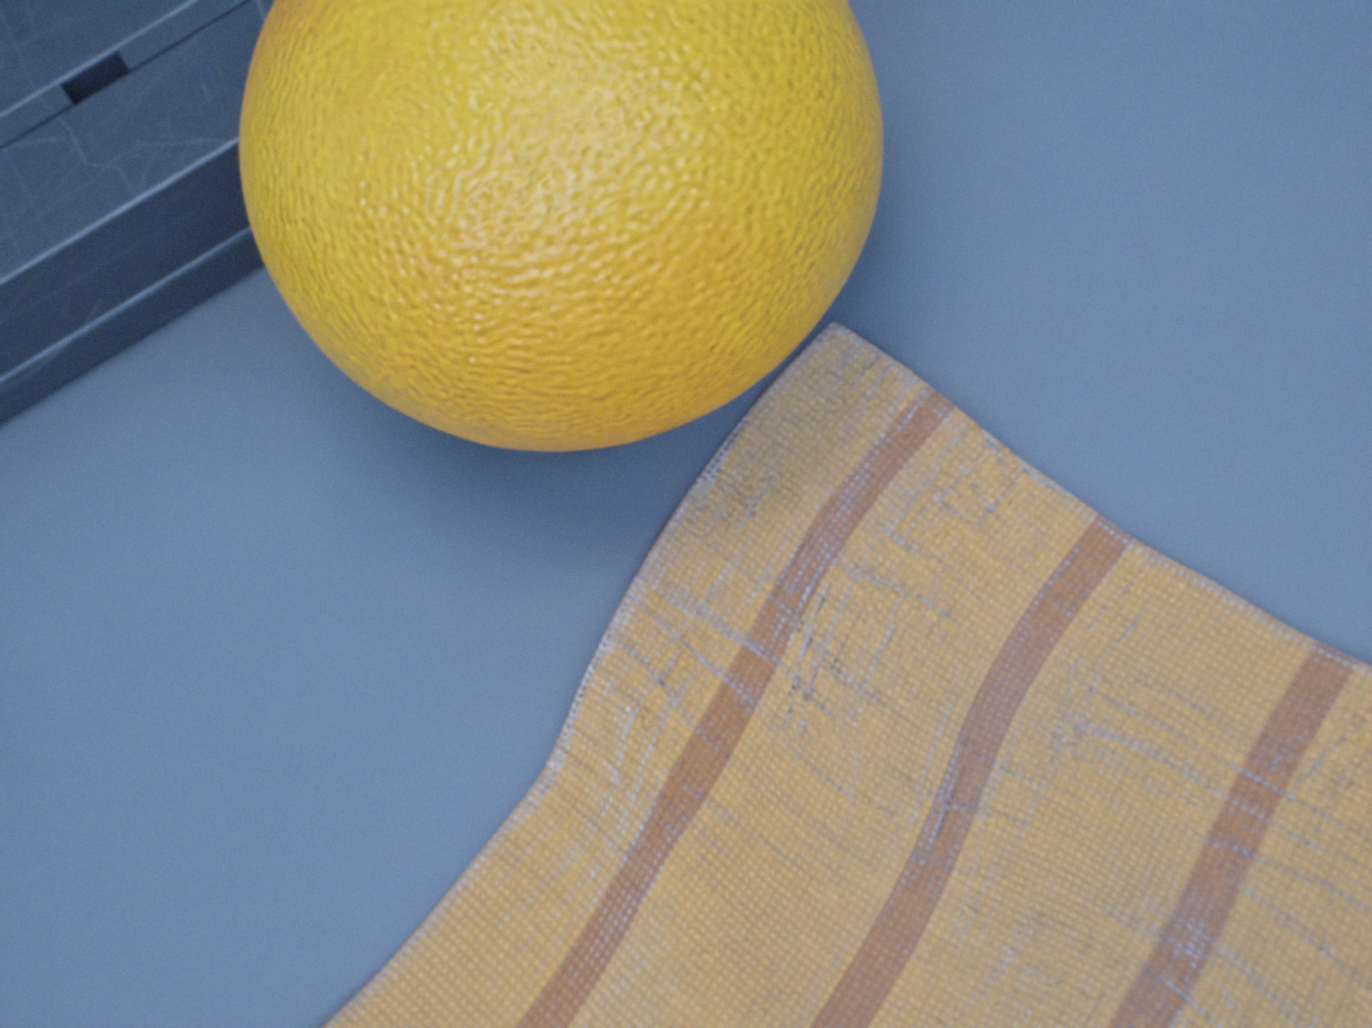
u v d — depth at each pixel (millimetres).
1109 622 419
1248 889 395
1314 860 396
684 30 380
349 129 384
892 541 434
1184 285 447
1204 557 423
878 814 412
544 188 376
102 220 457
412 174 380
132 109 467
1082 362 444
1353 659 408
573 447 418
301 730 441
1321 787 400
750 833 412
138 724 448
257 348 480
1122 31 474
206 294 485
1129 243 453
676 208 380
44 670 457
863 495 439
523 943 414
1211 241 450
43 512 472
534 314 384
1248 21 470
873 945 403
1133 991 384
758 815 414
